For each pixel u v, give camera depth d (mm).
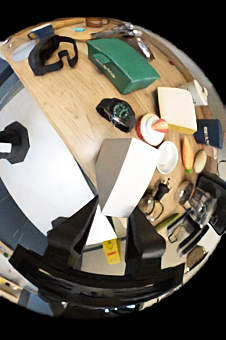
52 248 53
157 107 167
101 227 484
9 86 819
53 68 126
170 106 121
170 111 126
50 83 166
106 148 145
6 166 407
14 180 427
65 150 369
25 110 323
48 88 171
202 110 112
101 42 65
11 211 1028
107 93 171
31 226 1179
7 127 337
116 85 154
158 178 223
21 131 343
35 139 361
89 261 1373
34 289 439
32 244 960
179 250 144
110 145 123
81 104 183
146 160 63
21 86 845
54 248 52
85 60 139
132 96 168
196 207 120
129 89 138
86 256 1537
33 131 351
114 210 76
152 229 54
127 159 63
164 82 132
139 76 95
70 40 78
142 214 73
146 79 96
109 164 103
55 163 387
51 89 172
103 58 91
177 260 377
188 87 74
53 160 384
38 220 502
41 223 508
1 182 1114
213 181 104
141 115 180
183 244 142
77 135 205
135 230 61
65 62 142
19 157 379
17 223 997
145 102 168
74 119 195
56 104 185
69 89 172
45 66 109
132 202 73
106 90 169
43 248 1057
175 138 185
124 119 126
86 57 134
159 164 203
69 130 202
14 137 310
